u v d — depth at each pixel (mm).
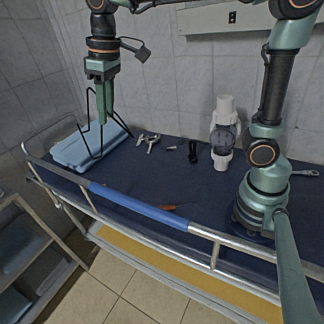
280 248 211
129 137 1086
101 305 1077
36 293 981
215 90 873
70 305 1091
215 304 827
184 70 888
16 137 1016
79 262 1171
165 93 1024
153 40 863
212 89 879
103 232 1220
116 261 1306
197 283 902
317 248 464
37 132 1080
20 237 971
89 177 844
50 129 1202
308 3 209
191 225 345
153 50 897
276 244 229
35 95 1057
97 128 1049
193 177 763
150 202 689
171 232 580
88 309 1065
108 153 984
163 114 1122
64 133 1309
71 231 1551
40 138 1153
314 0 207
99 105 386
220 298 833
